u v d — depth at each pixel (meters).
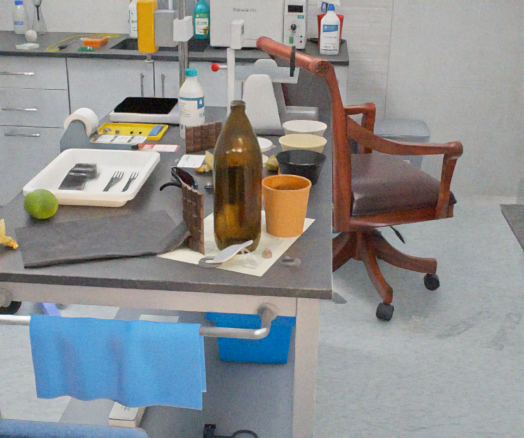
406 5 3.856
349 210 2.773
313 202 1.708
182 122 2.147
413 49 3.931
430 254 3.551
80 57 3.496
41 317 1.311
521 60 3.901
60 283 1.359
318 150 1.919
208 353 2.352
